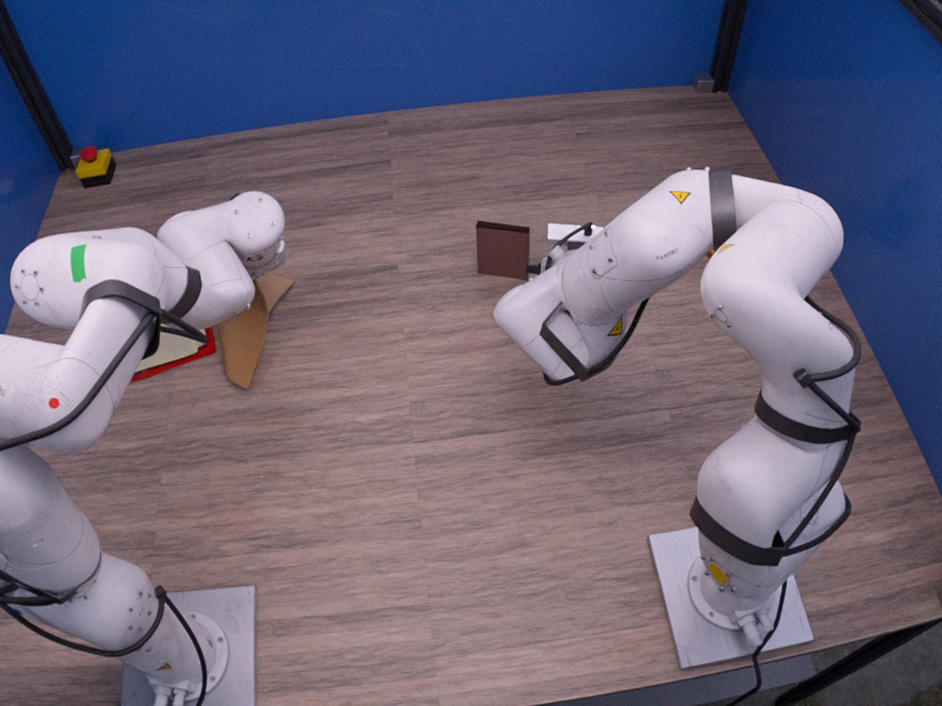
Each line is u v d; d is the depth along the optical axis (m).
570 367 0.872
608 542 1.048
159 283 0.615
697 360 1.232
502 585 1.016
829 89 1.242
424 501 1.096
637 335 1.267
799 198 0.635
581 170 1.529
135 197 1.537
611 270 0.705
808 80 1.310
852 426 0.605
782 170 1.481
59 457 1.154
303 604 1.005
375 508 1.091
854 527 1.040
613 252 0.693
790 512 0.651
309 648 0.968
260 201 0.864
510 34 1.551
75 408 0.514
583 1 1.503
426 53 1.564
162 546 1.059
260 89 1.575
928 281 1.044
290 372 1.244
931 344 1.056
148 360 1.247
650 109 1.654
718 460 0.665
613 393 1.199
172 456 1.152
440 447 1.150
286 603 1.006
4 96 1.357
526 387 1.211
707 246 0.693
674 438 1.145
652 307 1.303
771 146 1.513
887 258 1.149
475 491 1.104
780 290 0.565
